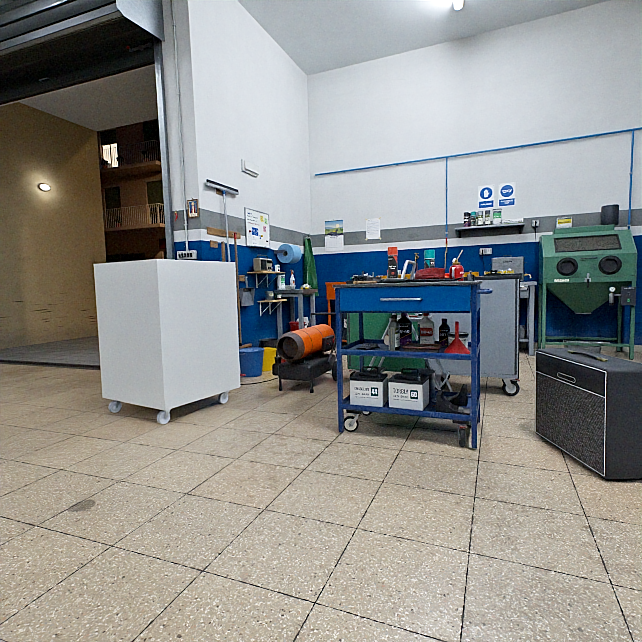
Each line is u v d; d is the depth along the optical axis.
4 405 3.558
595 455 2.012
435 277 2.486
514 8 5.131
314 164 6.631
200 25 4.236
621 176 5.160
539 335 5.557
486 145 5.685
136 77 6.509
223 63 4.583
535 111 5.442
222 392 3.284
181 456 2.365
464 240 5.883
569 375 2.185
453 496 1.851
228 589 1.327
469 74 5.697
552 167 5.419
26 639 1.176
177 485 2.023
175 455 2.382
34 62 4.575
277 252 5.605
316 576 1.373
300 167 6.357
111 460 2.344
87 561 1.489
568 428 2.209
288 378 3.693
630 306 4.739
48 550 1.562
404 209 6.159
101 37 4.138
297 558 1.463
